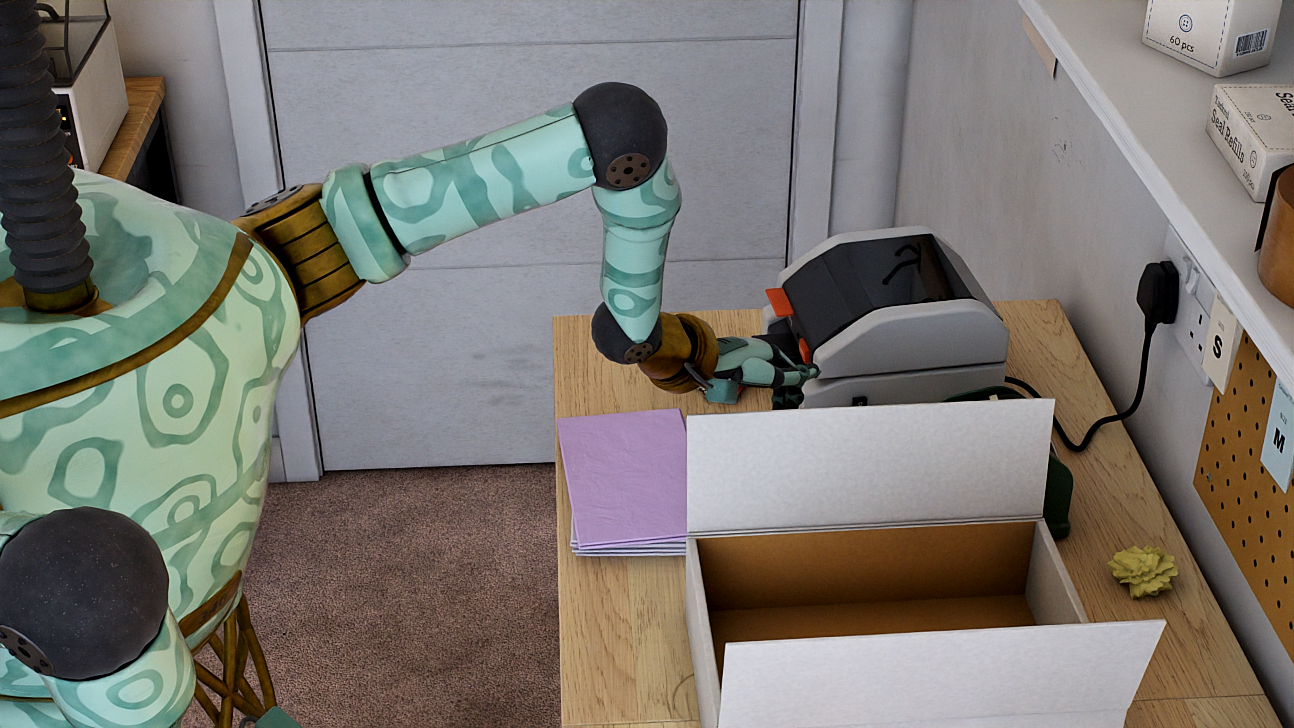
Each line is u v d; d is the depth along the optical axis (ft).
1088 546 4.844
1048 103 6.247
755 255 9.324
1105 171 5.622
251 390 3.271
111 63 7.775
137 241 3.261
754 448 4.353
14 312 3.121
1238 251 2.822
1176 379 5.035
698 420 4.303
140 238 3.261
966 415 4.356
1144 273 4.978
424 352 9.550
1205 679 4.376
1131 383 5.437
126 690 2.338
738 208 9.154
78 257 3.097
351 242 3.597
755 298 9.479
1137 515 4.967
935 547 4.526
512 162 3.593
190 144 8.749
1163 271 4.909
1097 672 3.767
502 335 9.517
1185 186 3.028
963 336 5.132
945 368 5.206
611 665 4.431
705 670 4.056
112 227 3.300
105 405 2.976
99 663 2.252
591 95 3.625
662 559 4.803
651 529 4.797
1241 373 4.393
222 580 3.420
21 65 2.872
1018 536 4.526
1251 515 4.360
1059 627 3.622
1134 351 5.398
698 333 4.363
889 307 5.098
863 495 4.442
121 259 3.256
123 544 2.258
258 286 3.346
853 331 5.087
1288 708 4.322
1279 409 3.826
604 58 8.625
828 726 3.874
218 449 3.188
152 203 3.361
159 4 8.323
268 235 3.547
